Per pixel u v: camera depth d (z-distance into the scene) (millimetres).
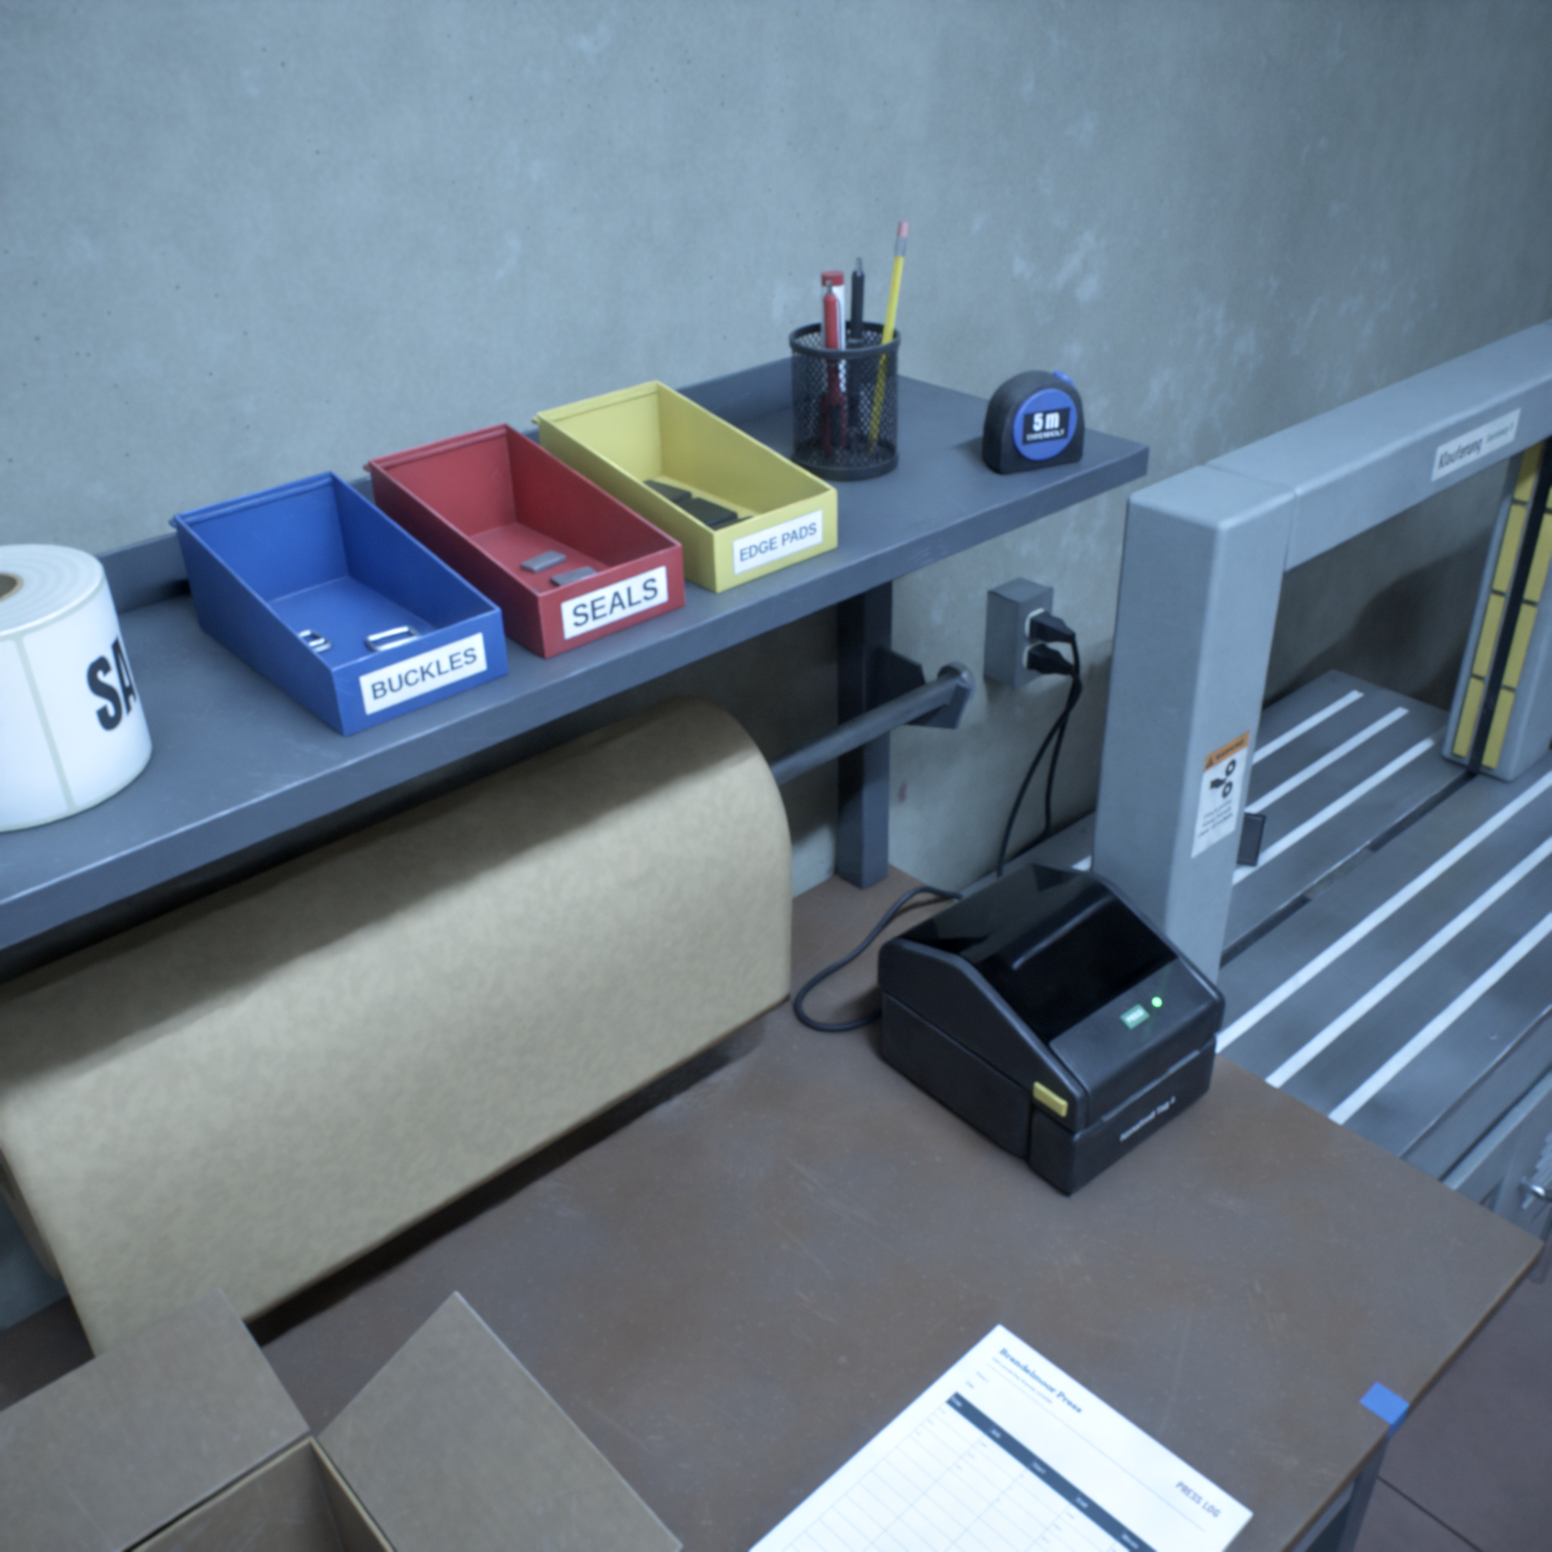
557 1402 1084
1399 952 1653
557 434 1023
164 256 946
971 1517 993
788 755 1311
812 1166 1274
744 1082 1364
